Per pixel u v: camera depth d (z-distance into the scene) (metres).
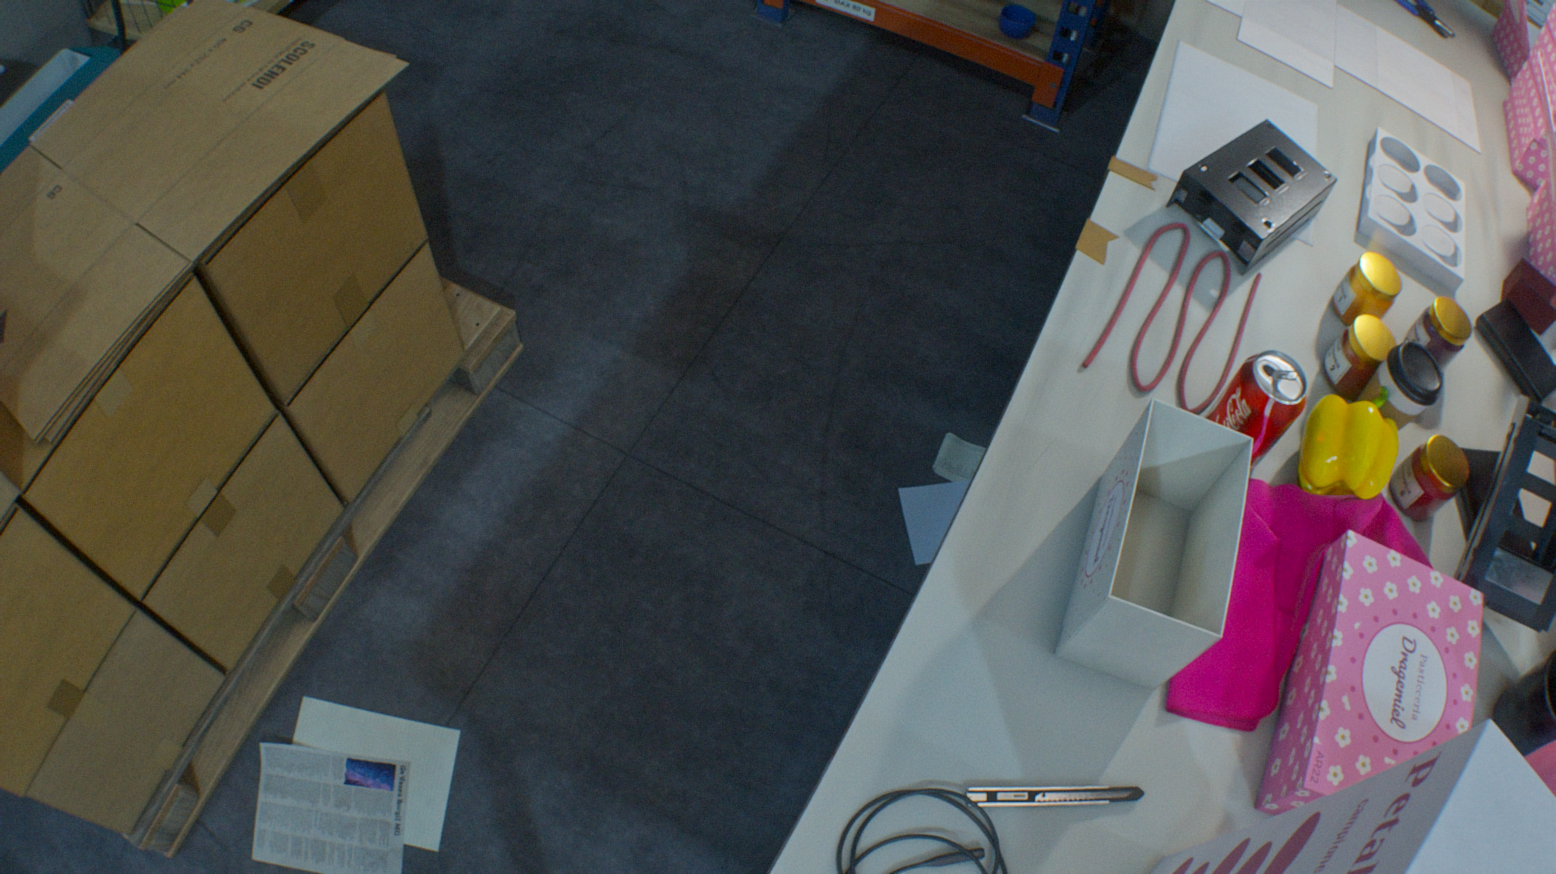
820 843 0.641
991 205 2.152
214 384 1.125
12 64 2.123
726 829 1.466
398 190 1.312
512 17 2.450
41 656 0.942
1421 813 0.315
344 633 1.586
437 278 1.514
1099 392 0.839
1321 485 0.755
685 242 2.049
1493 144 1.123
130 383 0.973
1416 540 0.778
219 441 1.178
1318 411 0.770
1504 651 0.721
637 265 2.012
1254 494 0.778
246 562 1.330
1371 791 0.387
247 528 1.304
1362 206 0.999
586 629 1.621
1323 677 0.633
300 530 1.440
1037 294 2.028
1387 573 0.672
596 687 1.572
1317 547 0.748
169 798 1.291
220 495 1.214
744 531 1.726
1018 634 0.725
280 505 1.365
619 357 1.896
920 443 1.832
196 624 1.257
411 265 1.430
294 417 1.311
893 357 1.926
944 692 0.700
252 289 1.118
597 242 2.040
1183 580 0.734
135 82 1.181
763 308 1.970
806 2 2.370
